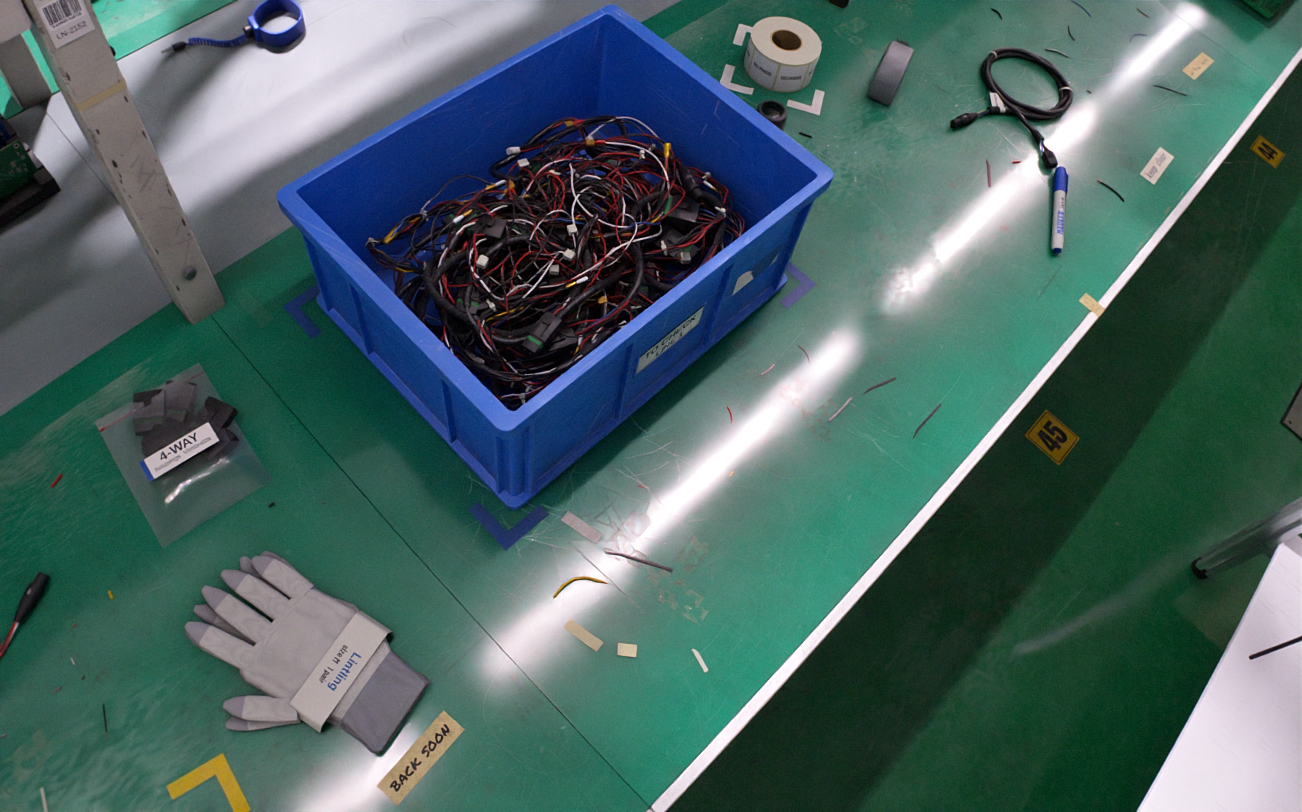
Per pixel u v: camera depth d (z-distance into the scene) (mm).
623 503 819
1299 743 1366
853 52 1162
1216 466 1894
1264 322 2123
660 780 708
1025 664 1626
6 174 865
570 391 689
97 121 619
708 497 832
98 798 643
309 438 810
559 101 932
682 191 890
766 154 845
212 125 972
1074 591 1709
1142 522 1802
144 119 966
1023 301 994
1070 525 1778
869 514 844
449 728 706
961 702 1578
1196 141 1180
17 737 654
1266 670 1422
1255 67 1294
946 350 947
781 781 1477
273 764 675
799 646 777
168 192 715
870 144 1081
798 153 821
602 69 946
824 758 1503
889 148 1083
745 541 816
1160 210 1100
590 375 697
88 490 758
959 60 1185
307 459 800
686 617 776
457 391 670
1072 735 1571
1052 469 1836
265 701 684
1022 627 1660
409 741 698
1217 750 1346
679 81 871
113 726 670
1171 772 1321
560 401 710
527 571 777
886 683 1579
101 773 652
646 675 748
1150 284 2126
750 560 808
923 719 1555
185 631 714
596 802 694
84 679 683
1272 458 1926
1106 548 1763
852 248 998
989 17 1244
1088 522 1786
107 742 663
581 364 685
